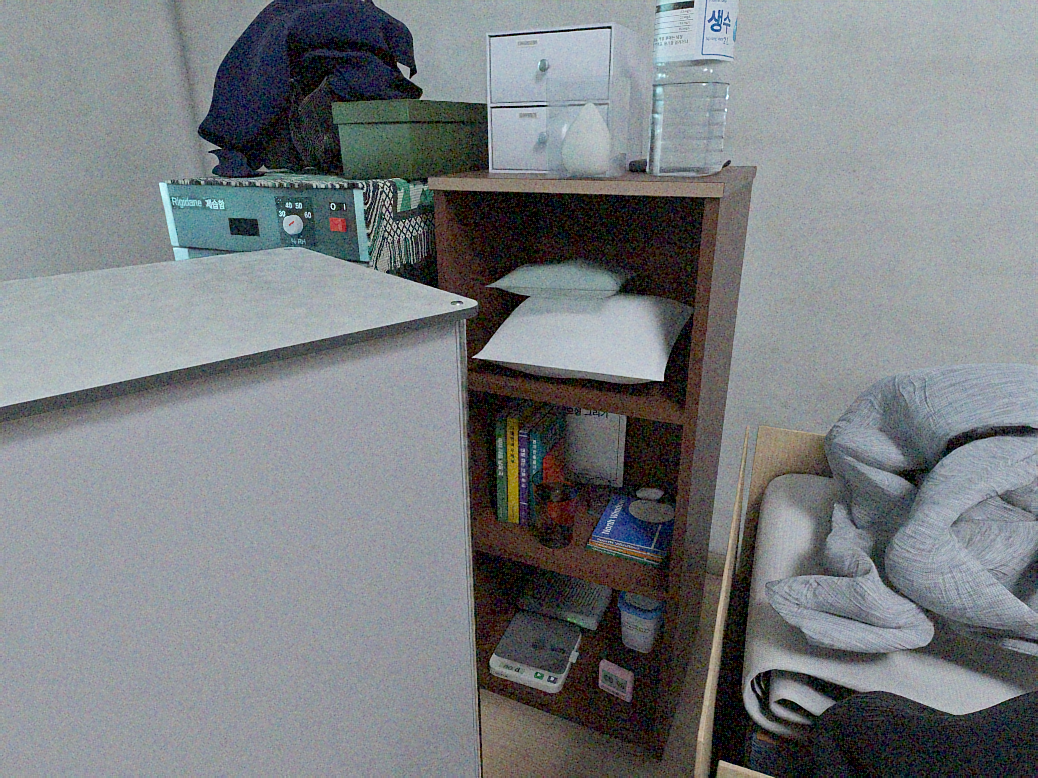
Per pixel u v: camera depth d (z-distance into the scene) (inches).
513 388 39.16
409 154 36.84
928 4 41.90
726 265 36.38
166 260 70.59
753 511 37.41
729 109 48.79
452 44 56.12
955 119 43.31
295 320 21.35
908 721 16.98
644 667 49.57
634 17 49.40
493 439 47.73
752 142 48.89
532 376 40.60
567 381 39.71
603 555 43.06
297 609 22.47
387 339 21.73
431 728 28.74
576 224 48.07
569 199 47.65
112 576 18.22
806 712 22.38
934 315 47.68
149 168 67.29
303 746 24.37
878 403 27.12
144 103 65.79
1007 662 23.47
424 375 23.11
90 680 18.65
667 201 44.75
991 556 21.35
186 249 41.86
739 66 47.56
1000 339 46.45
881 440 26.17
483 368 42.08
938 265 46.52
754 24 46.29
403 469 23.70
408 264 39.50
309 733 24.38
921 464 25.46
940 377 24.87
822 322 51.09
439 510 25.39
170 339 19.56
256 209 38.19
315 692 24.01
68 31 58.44
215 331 20.29
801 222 49.32
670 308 39.84
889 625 20.67
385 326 20.65
